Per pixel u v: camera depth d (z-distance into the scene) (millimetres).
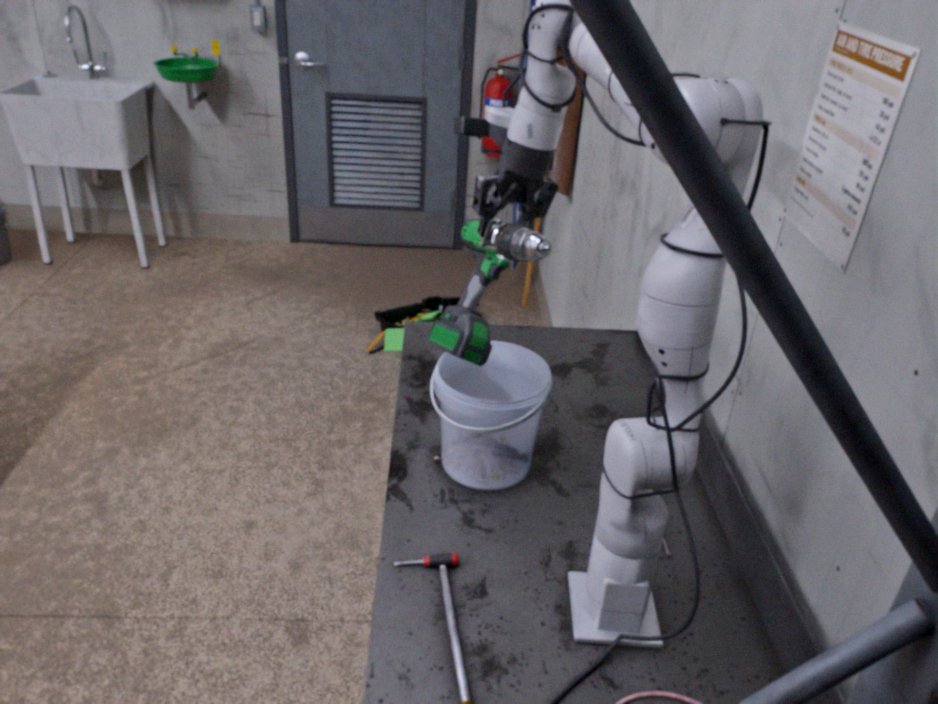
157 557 2369
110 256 4207
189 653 2084
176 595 2249
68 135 3720
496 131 1199
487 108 4016
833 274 1047
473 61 4039
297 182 4337
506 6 3912
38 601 2206
